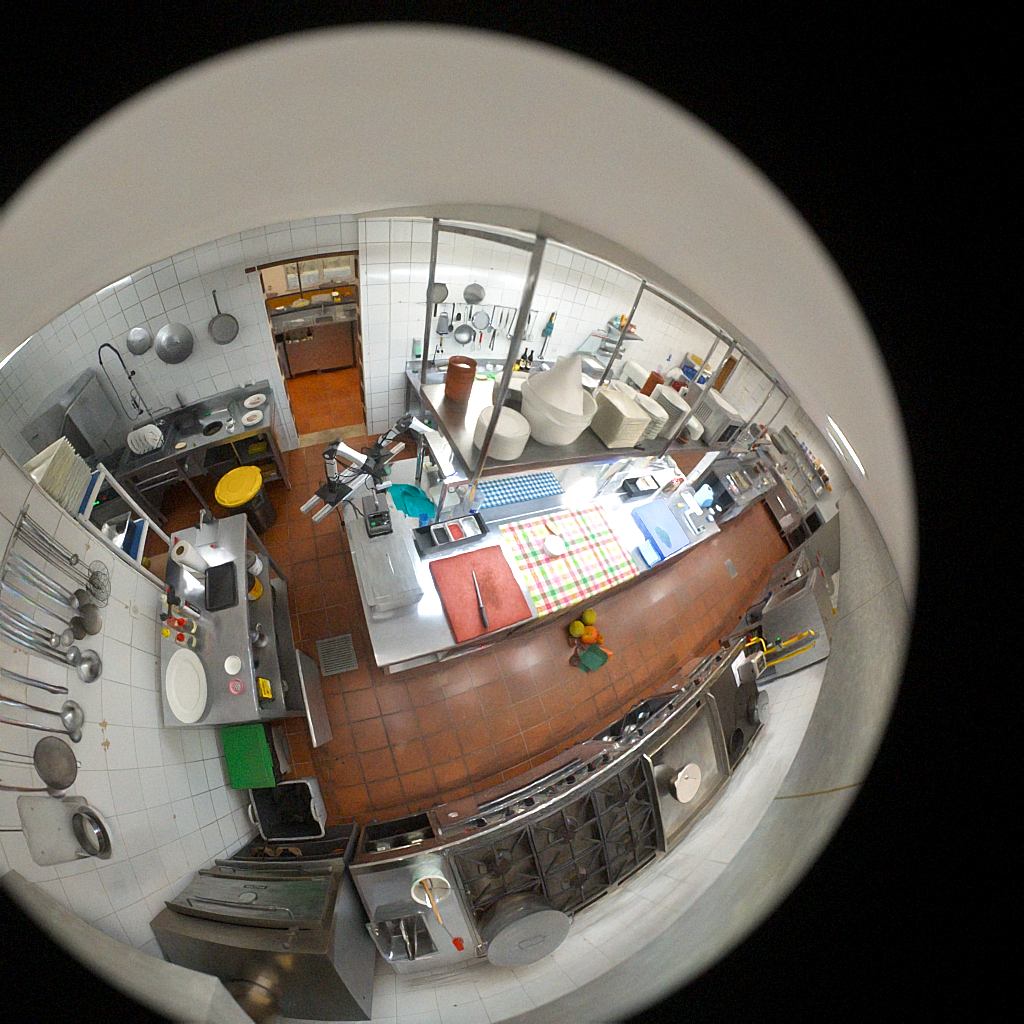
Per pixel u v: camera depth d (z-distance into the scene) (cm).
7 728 25.9
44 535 65.0
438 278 212.4
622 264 38.9
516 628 194.8
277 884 72.1
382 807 172.7
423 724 206.6
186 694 117.7
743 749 94.5
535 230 34.7
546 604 170.1
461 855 93.9
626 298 231.7
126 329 153.3
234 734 157.1
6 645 37.5
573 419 91.2
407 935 67.4
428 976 47.5
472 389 120.8
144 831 61.8
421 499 207.2
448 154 9.7
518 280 219.6
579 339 290.1
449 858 94.9
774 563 285.3
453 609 163.8
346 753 193.6
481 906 76.0
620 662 226.4
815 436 184.7
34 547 56.6
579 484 222.3
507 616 161.9
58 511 74.0
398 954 53.5
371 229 159.4
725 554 291.0
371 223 154.5
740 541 305.7
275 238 147.1
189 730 133.8
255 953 29.8
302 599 255.3
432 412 123.6
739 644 139.8
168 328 174.2
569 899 70.2
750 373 317.4
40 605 58.3
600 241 34.6
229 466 266.2
